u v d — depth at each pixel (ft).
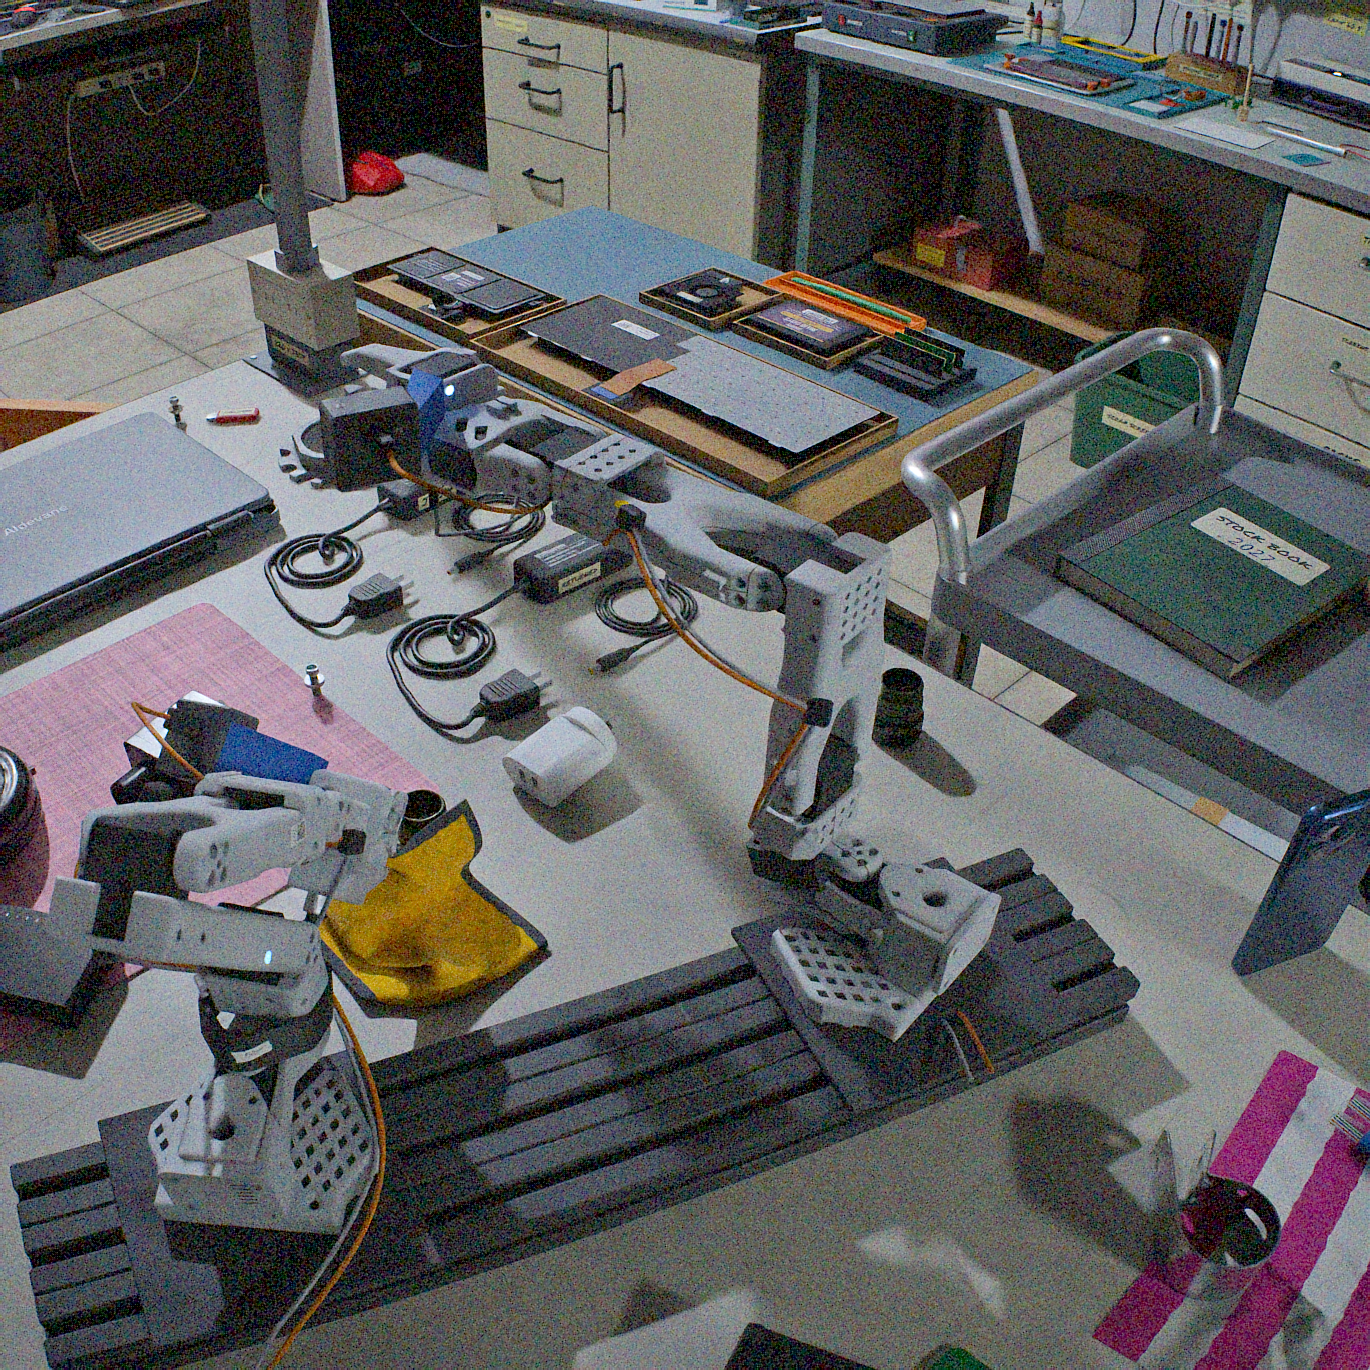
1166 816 2.892
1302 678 3.064
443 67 13.723
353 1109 2.087
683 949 2.615
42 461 3.875
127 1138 2.086
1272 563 3.313
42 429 6.222
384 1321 2.004
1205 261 9.401
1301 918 2.464
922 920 2.183
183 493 3.718
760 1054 2.270
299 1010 1.970
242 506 3.667
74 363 10.018
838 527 3.880
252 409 4.250
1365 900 3.813
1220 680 3.056
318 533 3.705
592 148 10.155
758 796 2.151
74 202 12.319
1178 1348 1.944
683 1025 2.321
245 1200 1.842
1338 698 3.007
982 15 8.206
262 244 11.861
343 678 3.246
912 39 8.034
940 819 2.890
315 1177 1.987
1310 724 2.935
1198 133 6.933
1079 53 8.307
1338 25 7.762
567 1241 2.110
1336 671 3.085
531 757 2.890
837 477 3.701
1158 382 8.726
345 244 11.801
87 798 2.905
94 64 10.289
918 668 3.288
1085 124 7.418
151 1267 1.907
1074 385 3.632
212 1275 1.903
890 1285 2.060
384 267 4.748
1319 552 3.358
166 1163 1.814
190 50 12.292
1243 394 7.524
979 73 7.726
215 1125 1.873
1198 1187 2.093
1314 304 6.881
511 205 11.159
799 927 2.466
